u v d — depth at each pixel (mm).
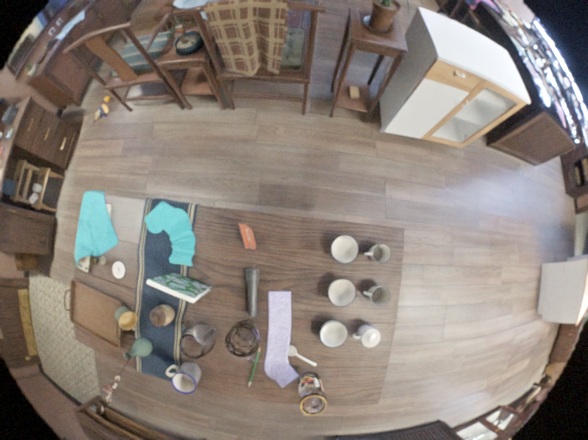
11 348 793
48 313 1432
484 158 1647
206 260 803
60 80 1348
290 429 1316
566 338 923
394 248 805
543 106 850
